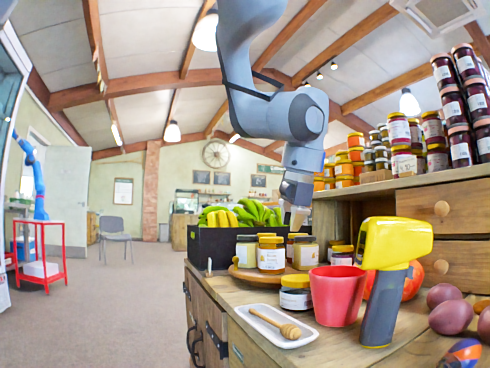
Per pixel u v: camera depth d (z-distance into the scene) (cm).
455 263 44.0
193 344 72.8
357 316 41.3
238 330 46.8
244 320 43.2
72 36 218.4
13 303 121.4
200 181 863.2
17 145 235.0
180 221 583.2
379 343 28.1
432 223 51.5
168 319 172.0
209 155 886.9
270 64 484.1
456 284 42.7
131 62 339.0
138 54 325.7
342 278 36.9
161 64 377.9
